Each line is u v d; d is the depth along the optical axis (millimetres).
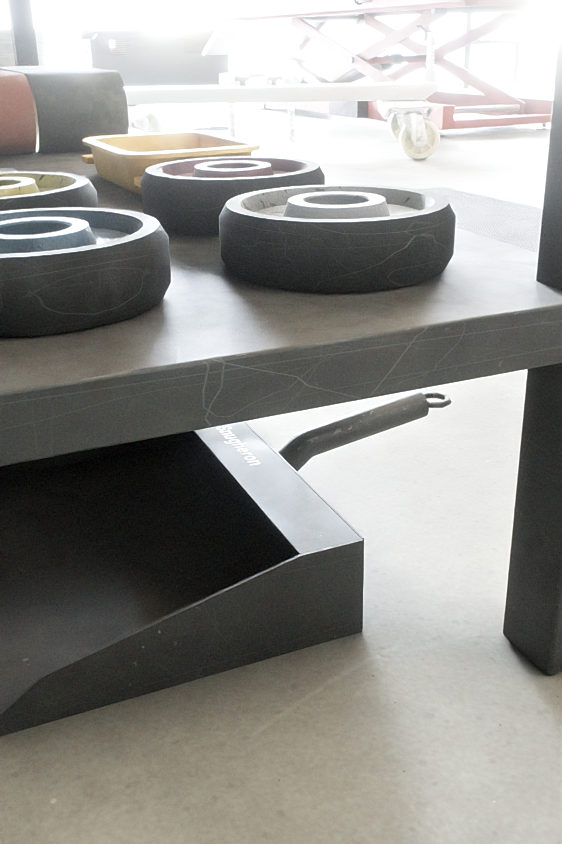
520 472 496
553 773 442
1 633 550
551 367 456
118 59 5532
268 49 5234
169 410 354
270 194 514
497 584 594
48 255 371
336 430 669
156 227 421
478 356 406
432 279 462
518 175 2301
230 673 515
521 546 508
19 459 336
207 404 359
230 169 596
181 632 495
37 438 336
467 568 612
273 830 413
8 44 2228
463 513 683
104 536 656
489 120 3185
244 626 511
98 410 342
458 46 3666
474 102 3707
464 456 775
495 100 3539
